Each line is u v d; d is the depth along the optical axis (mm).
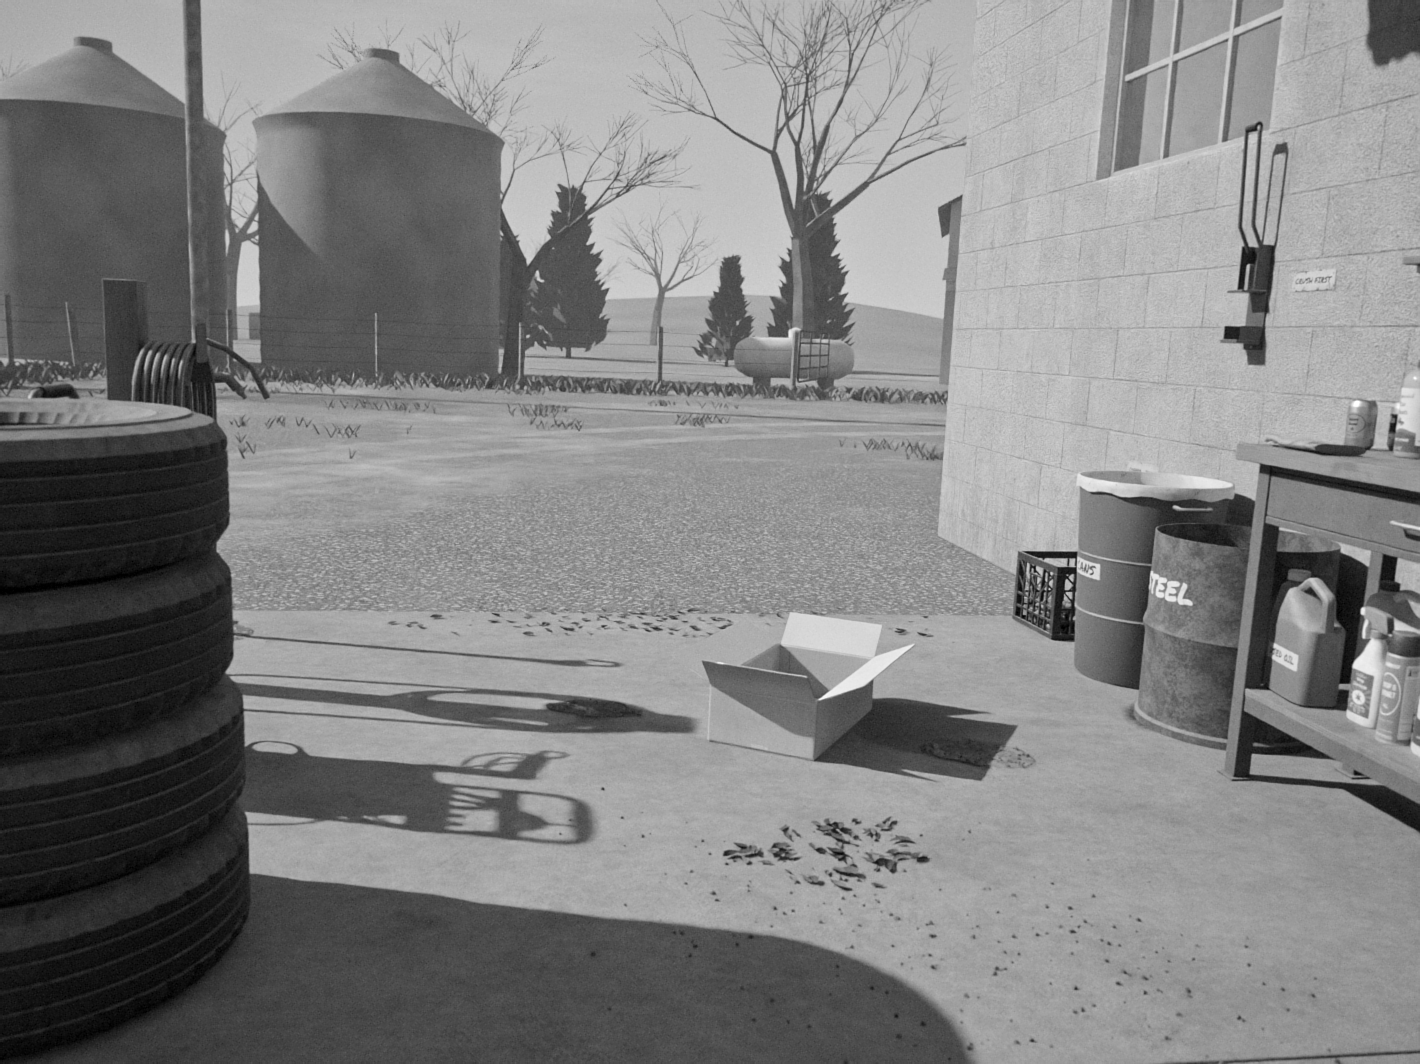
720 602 4897
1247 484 3890
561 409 16775
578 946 2078
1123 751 3220
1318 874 2495
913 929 2188
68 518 1620
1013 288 5810
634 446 11649
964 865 2468
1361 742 2610
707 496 8174
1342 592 3428
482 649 3982
